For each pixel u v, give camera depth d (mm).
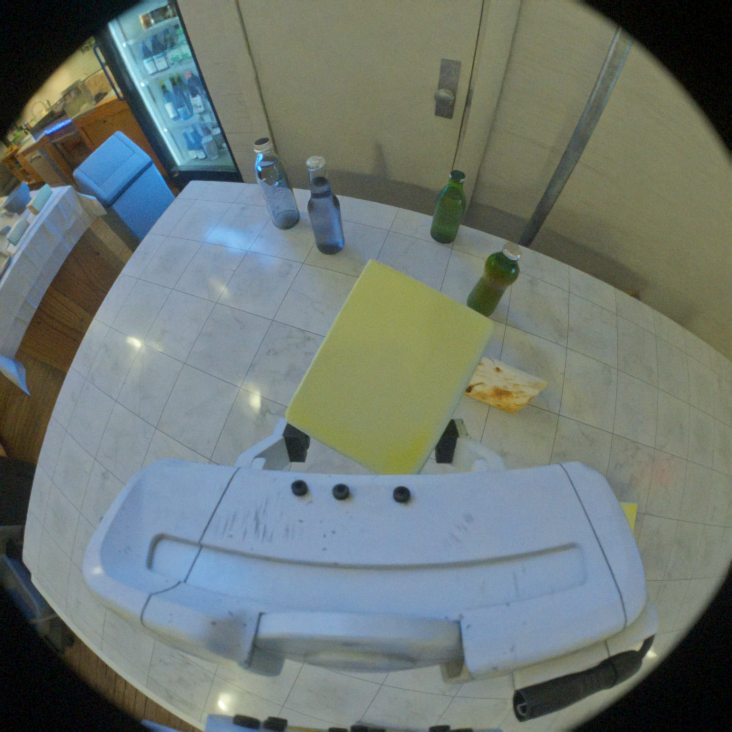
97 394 484
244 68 669
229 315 526
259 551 80
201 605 56
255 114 860
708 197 431
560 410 445
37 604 679
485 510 91
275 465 142
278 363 491
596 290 521
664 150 431
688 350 466
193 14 452
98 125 1370
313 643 51
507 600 63
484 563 75
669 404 430
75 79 1403
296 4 442
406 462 135
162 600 52
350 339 142
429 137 796
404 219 587
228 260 570
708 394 426
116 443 450
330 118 833
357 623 51
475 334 137
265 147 410
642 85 323
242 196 639
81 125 1339
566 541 74
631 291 937
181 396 477
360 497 100
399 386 138
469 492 98
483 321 137
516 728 235
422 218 587
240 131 968
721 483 350
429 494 99
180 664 306
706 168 369
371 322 142
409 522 90
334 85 705
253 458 128
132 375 494
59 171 1927
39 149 1516
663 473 386
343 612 54
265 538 84
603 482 91
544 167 720
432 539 83
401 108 728
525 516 86
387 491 102
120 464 436
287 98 784
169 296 550
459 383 136
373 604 67
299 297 531
